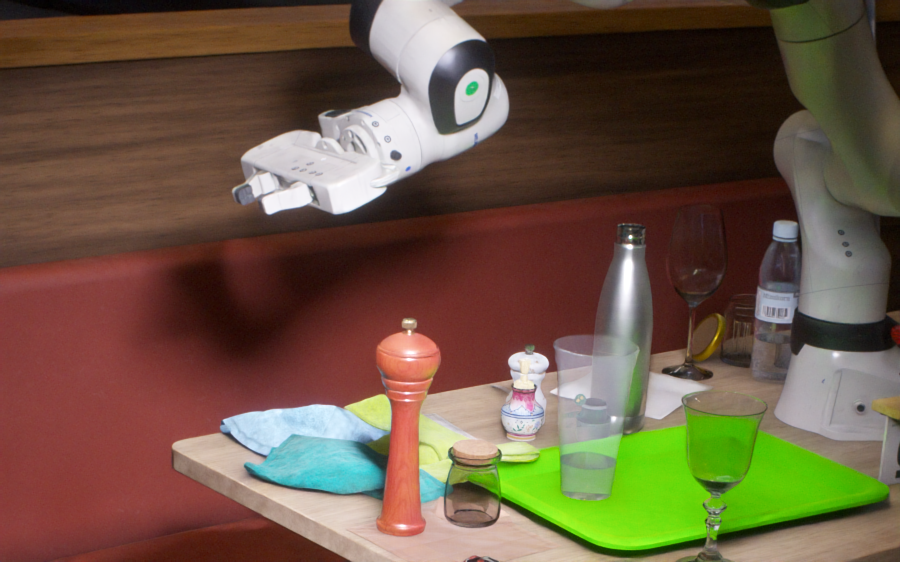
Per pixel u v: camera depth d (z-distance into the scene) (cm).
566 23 331.8
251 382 307.3
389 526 225.4
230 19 299.3
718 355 300.6
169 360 297.0
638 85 348.5
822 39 248.2
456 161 329.0
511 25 324.9
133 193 293.9
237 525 308.9
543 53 333.4
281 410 249.2
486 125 236.2
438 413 267.4
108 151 289.2
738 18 355.6
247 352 305.2
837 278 263.2
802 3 241.8
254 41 296.3
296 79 305.2
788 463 254.1
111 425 294.2
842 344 265.5
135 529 302.2
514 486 241.8
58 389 286.8
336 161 227.2
